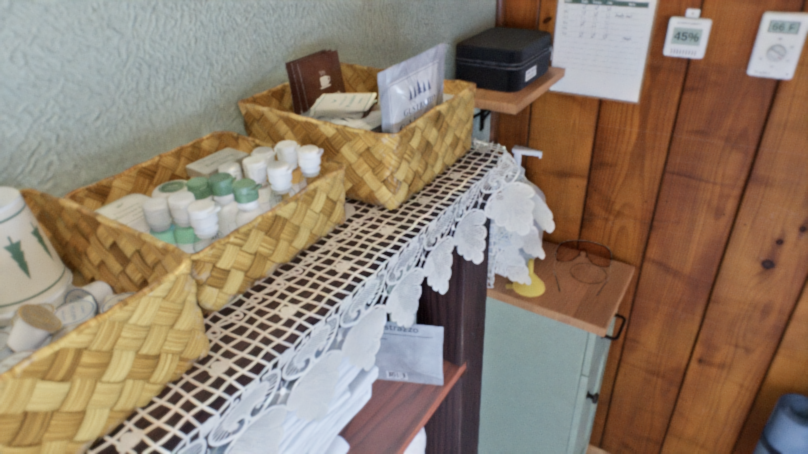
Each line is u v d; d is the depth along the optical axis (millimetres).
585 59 1328
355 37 944
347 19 915
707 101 1232
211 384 429
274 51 797
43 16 534
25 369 319
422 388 880
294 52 831
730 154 1255
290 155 588
